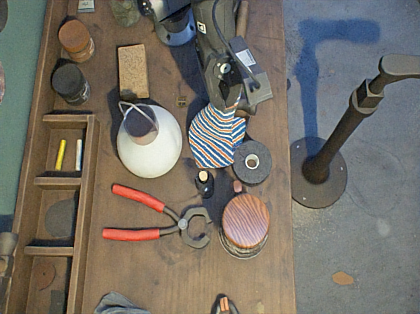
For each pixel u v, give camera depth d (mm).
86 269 789
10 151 743
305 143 1473
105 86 902
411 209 1407
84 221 777
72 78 838
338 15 1643
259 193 817
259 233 674
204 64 642
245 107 841
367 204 1419
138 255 792
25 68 797
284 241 787
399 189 1429
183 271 780
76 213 817
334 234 1394
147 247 796
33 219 798
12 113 749
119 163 848
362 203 1421
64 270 790
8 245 627
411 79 1548
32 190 793
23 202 758
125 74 875
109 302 761
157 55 918
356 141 1487
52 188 824
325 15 1646
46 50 852
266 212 683
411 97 1527
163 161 769
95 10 961
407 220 1397
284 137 849
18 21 769
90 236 807
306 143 1473
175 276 778
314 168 1355
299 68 1583
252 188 820
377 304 1324
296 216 1417
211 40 607
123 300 764
